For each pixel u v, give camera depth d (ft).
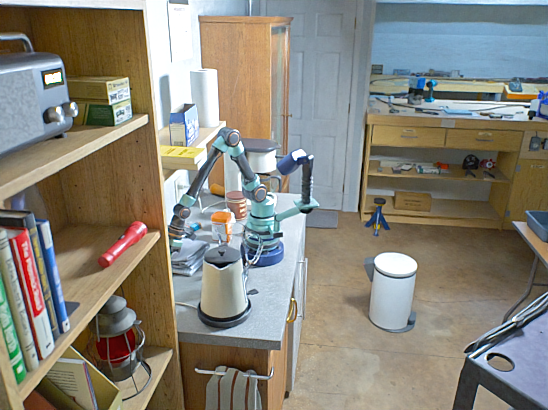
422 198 13.937
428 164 14.122
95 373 3.400
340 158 14.357
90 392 3.075
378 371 8.227
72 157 2.535
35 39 3.409
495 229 13.913
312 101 13.770
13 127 2.254
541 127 12.492
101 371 4.123
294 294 6.804
